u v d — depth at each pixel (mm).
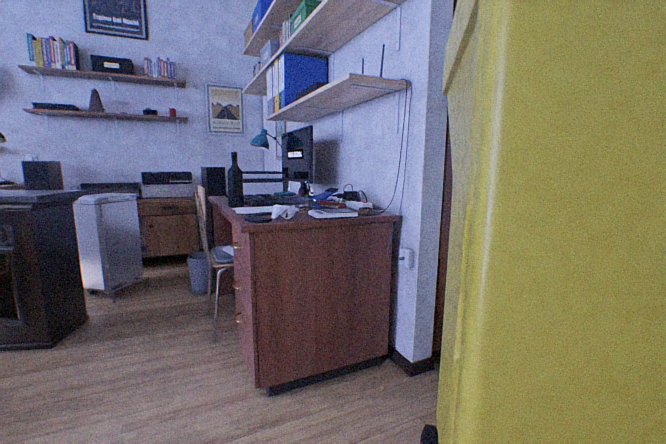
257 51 3027
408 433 1179
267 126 3519
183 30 3205
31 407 1272
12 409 1258
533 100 324
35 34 2736
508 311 359
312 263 1335
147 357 1637
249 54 3108
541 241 341
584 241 331
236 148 3600
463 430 402
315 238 1323
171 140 3316
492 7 336
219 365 1581
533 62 319
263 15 2472
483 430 385
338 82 1344
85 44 2895
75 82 2908
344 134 1959
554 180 330
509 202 343
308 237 1309
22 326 1677
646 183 311
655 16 290
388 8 1445
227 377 1490
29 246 1609
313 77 2052
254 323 1274
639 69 299
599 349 342
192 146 3408
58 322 1769
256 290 1251
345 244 1387
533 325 355
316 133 2337
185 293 2480
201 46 3295
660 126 302
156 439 1138
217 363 1597
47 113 2766
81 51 2891
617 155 314
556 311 347
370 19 1557
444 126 1376
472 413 389
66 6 2794
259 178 2851
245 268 1317
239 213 1482
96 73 2792
